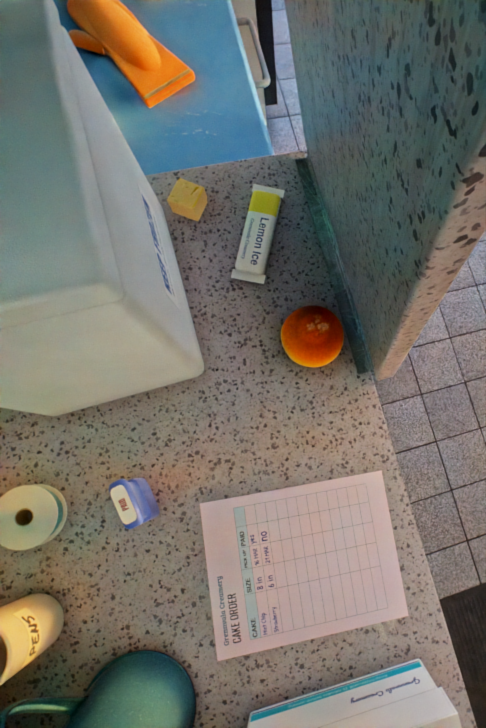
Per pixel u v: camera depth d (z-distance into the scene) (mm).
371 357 582
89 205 290
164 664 488
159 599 518
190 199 601
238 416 577
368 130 248
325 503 565
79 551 519
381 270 331
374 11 181
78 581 512
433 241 191
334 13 250
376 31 186
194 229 626
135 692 431
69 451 541
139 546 528
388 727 417
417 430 1535
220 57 825
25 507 502
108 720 387
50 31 316
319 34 312
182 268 611
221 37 835
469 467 1529
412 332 354
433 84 143
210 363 587
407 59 160
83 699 430
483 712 1359
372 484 578
